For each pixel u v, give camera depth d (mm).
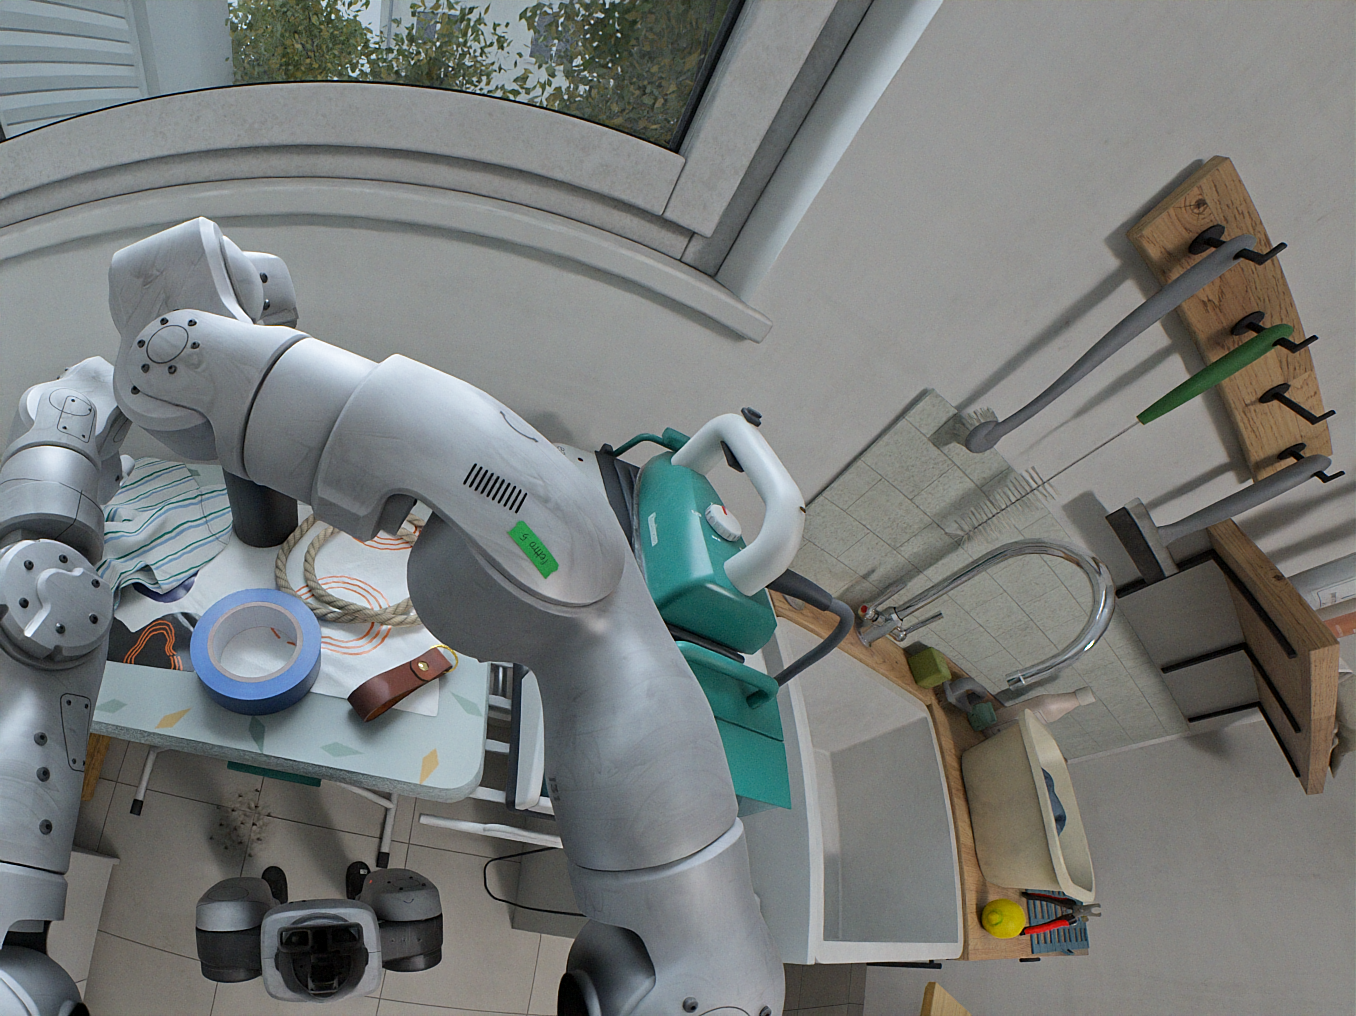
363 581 447
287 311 185
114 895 1188
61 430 176
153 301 103
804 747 381
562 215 233
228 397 111
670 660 114
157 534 451
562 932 898
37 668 163
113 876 1203
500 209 207
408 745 397
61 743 168
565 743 134
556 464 108
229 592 442
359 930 404
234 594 399
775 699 278
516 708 409
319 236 274
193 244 90
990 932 268
